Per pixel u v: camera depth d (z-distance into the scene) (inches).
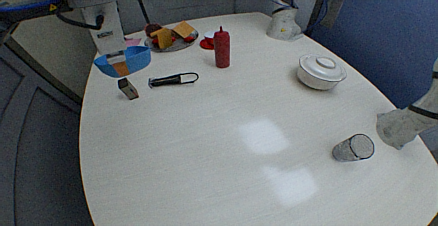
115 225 10.66
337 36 29.46
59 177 13.30
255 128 17.81
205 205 12.74
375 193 11.54
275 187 13.62
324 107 19.24
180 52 27.50
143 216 11.72
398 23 15.16
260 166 15.09
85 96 21.86
